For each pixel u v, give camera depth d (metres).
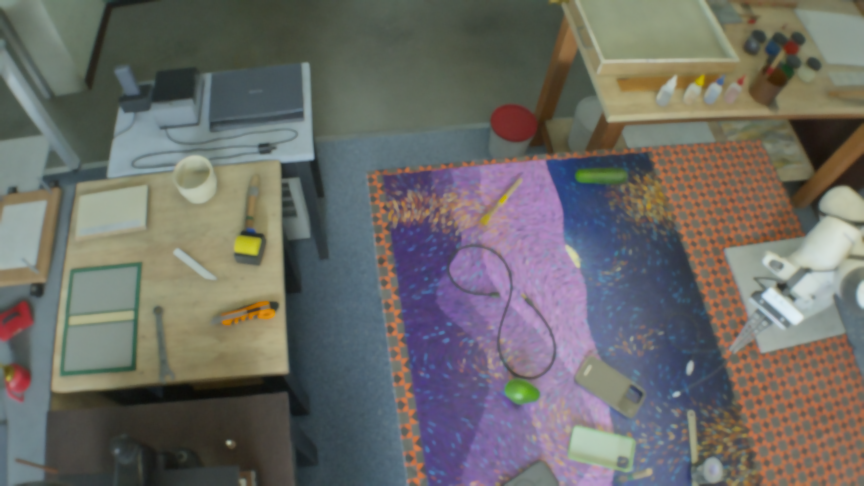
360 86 2.853
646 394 1.376
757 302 1.137
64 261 1.520
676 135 2.590
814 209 2.698
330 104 2.788
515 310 1.458
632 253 1.557
